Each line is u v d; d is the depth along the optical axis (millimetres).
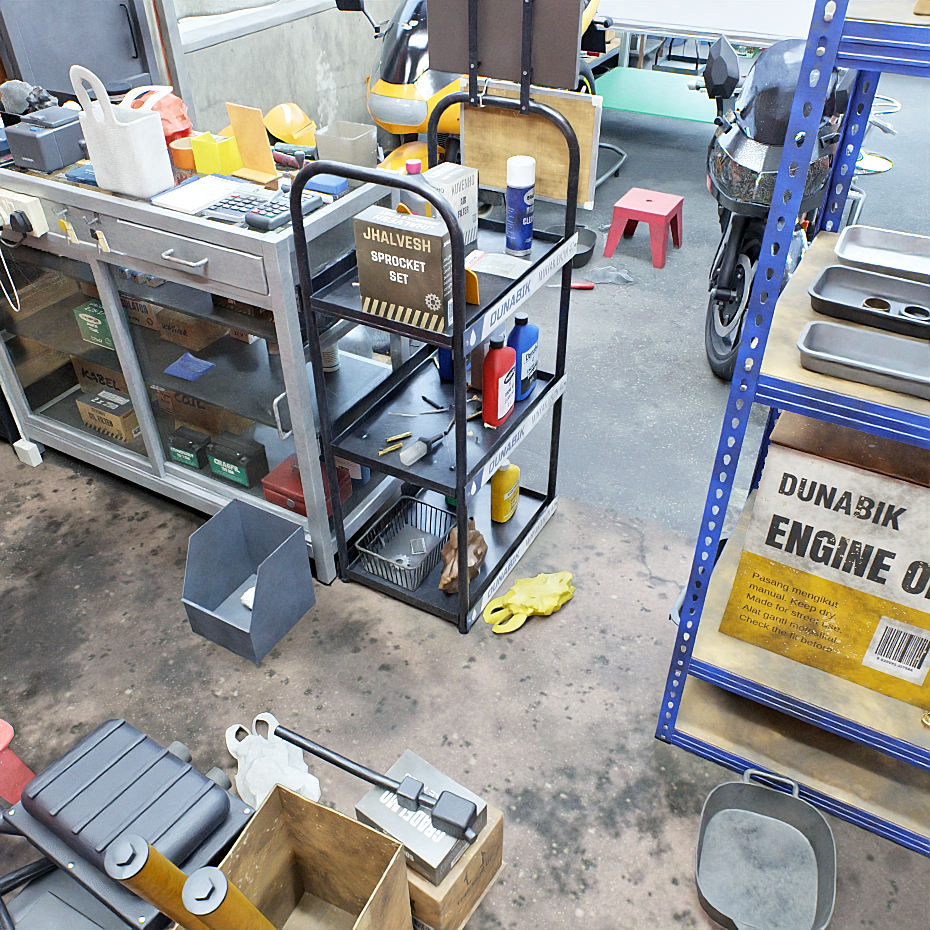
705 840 1785
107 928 1389
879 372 1282
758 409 3010
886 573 1542
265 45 3892
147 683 2113
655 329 3453
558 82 1865
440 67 1982
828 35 1047
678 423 2948
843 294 1534
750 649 1789
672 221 4010
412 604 2272
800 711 1706
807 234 3327
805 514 1560
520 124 1968
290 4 4093
